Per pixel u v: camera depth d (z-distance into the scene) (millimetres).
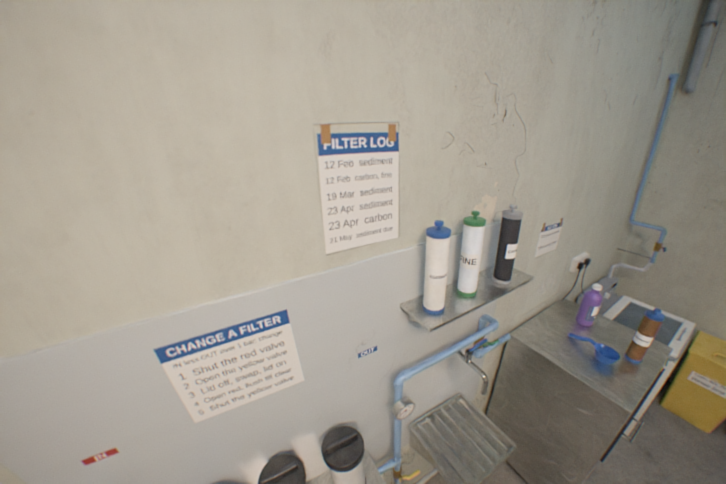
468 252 793
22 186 347
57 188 370
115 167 401
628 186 1621
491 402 1499
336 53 515
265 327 633
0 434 414
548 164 1027
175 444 610
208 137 458
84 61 339
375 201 684
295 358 708
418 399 1104
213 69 425
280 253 605
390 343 879
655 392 1377
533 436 1267
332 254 674
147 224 453
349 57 530
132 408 528
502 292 859
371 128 613
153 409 554
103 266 436
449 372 1152
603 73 1033
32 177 350
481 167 835
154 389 541
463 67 675
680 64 1474
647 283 1978
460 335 1084
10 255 363
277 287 616
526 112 859
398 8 540
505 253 861
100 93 361
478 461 976
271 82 477
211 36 406
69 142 360
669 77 1426
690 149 1591
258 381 673
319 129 556
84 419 484
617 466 1453
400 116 636
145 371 520
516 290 1231
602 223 1567
